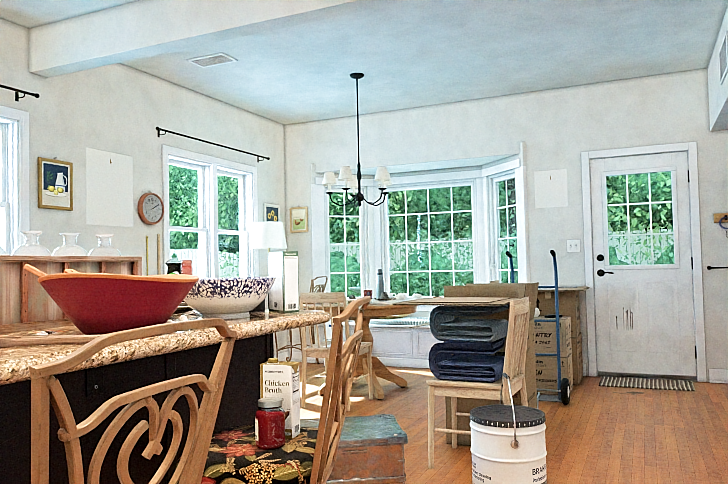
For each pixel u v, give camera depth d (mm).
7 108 4044
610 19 4283
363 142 6784
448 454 3469
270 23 3468
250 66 5106
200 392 1857
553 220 5932
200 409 1067
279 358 6921
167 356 1728
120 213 4910
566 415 4296
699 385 5222
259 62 5012
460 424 3641
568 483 2971
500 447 2576
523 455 2564
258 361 2138
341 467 2554
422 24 4298
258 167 6700
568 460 3317
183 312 2183
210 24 3584
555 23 4333
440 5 3991
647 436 3738
